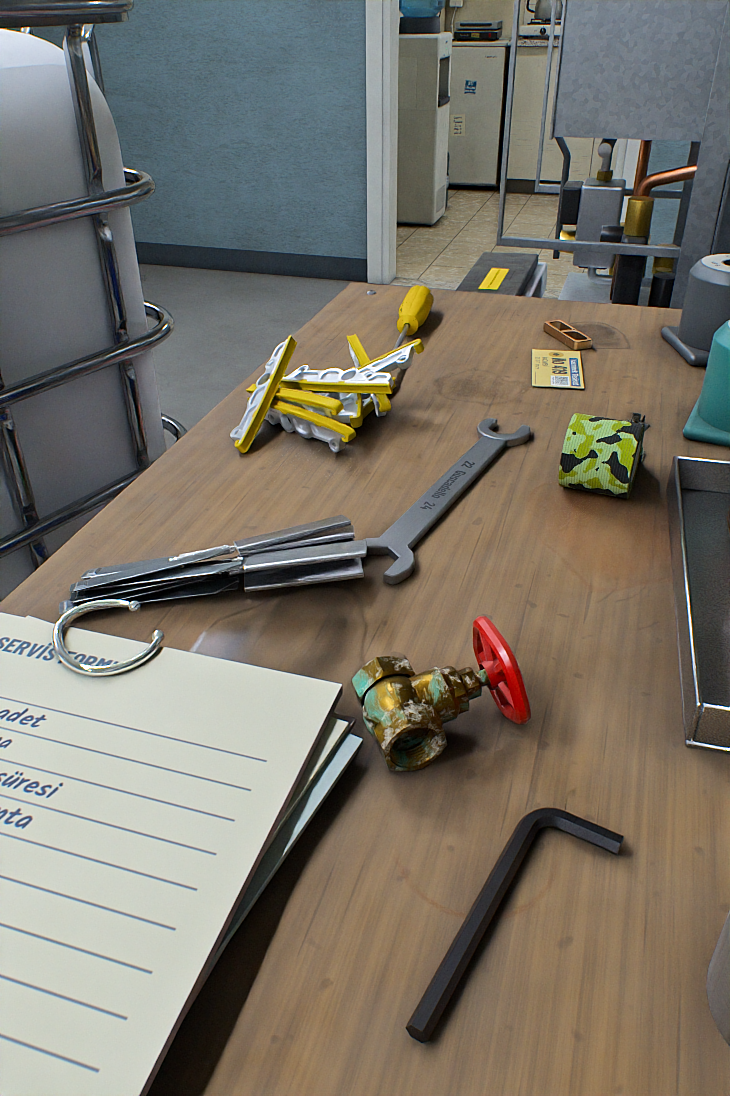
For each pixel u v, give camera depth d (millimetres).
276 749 406
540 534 601
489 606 533
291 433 739
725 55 1012
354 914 358
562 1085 303
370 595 544
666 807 403
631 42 1104
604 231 1263
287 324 3614
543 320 976
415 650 499
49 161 1130
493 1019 322
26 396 1175
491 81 5427
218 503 641
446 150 4987
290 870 376
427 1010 316
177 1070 308
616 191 1276
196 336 3502
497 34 5384
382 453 706
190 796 384
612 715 453
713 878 371
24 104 1090
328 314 1001
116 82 3955
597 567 567
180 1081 305
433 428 745
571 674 480
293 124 3817
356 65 3614
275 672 452
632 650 497
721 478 632
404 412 773
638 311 998
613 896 364
